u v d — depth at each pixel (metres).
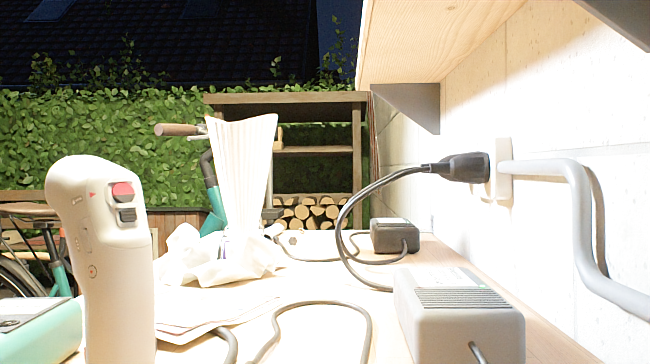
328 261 0.854
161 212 3.770
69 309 0.420
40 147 4.598
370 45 0.775
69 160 0.317
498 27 0.685
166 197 4.588
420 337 0.374
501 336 0.371
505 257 0.673
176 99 4.590
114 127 4.589
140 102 4.601
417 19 0.643
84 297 0.295
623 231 0.385
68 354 0.416
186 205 4.579
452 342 0.372
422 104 1.119
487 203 0.756
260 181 0.933
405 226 0.921
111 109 4.592
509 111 0.650
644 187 0.358
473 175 0.665
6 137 4.607
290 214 3.987
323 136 4.493
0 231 1.810
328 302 0.583
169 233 3.772
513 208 0.638
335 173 4.528
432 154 1.230
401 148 1.913
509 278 0.657
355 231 1.267
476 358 0.349
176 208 3.715
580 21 0.451
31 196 4.391
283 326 0.505
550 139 0.521
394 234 0.911
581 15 0.449
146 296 0.296
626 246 0.381
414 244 0.910
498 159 0.640
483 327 0.371
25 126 4.599
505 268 0.674
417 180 1.494
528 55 0.580
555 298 0.513
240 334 0.482
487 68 0.747
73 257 0.302
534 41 0.561
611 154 0.401
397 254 0.920
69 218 0.300
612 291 0.365
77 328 0.429
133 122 4.569
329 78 5.620
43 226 1.704
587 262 0.414
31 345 0.358
